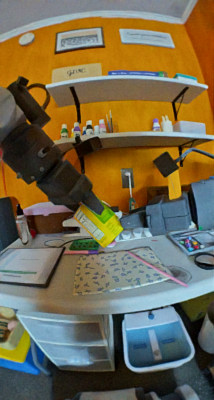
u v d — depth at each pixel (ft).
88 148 0.828
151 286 0.818
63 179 0.726
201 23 1.416
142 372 1.255
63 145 1.909
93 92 1.971
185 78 1.763
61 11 1.561
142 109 2.388
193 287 0.737
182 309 2.550
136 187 2.646
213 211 0.583
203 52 1.857
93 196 0.886
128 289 0.820
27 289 0.809
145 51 2.113
